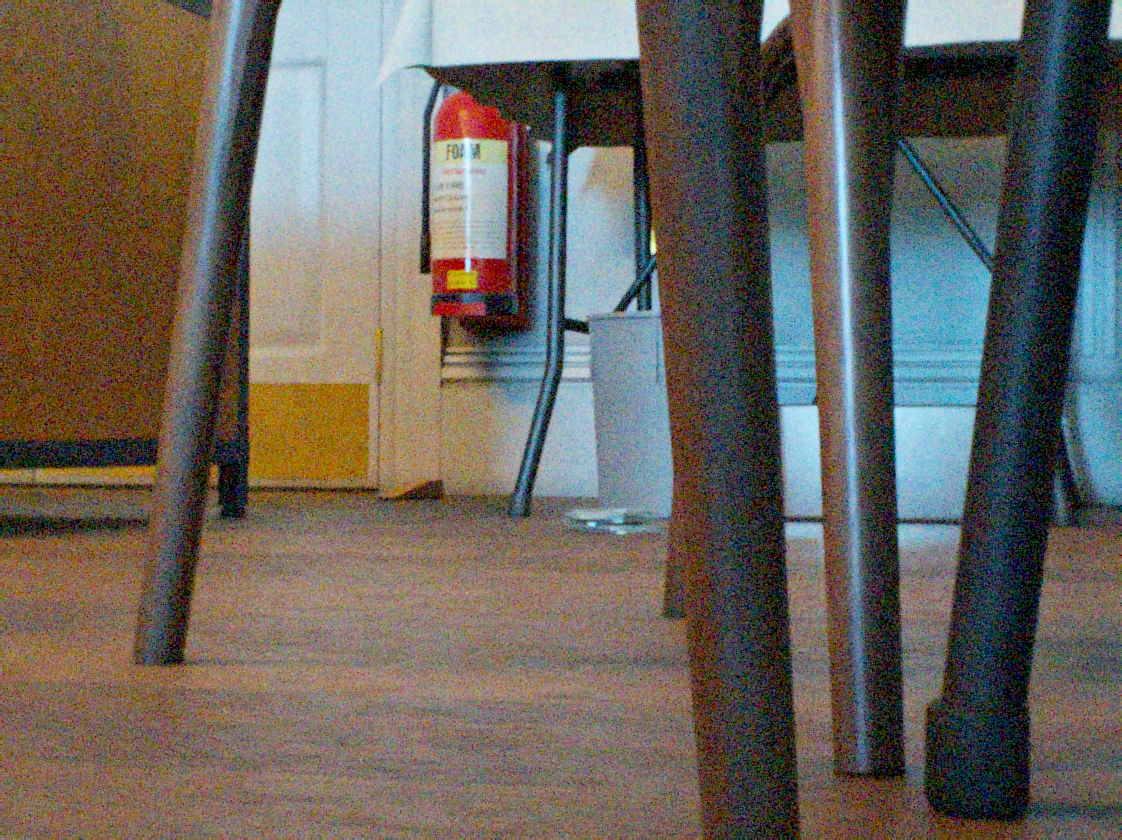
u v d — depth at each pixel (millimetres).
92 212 2254
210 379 953
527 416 3617
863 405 673
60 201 2190
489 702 835
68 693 854
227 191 943
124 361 2324
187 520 956
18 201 2111
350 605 1298
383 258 3717
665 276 490
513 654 1017
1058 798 622
